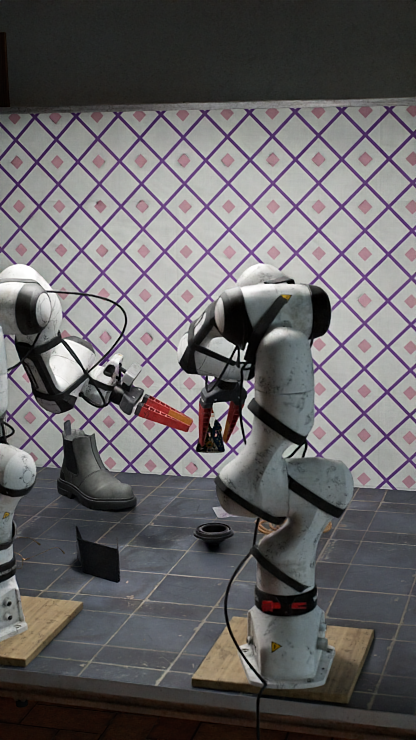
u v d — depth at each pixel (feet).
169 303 11.513
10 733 12.179
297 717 7.321
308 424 7.354
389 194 10.739
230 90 13.074
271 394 7.271
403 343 10.974
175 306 11.502
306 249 11.045
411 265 10.812
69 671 7.722
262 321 7.365
